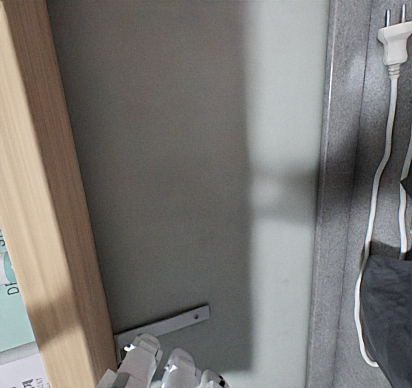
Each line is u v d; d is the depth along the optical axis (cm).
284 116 38.5
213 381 13.1
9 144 9.1
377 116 39.3
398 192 38.4
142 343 13.0
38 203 9.9
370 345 39.0
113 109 30.5
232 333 45.8
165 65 31.2
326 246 46.4
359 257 46.3
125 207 33.8
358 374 51.0
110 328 32.8
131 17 28.8
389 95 37.3
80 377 12.4
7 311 18.2
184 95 32.8
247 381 50.2
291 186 42.2
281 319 49.2
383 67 37.4
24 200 9.7
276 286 46.6
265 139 38.4
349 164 43.4
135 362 10.9
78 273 13.2
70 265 11.2
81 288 13.3
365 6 37.0
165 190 35.1
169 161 34.3
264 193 40.7
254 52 34.6
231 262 41.8
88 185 31.6
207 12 31.4
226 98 34.8
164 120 32.8
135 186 33.6
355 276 47.8
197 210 37.5
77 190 21.8
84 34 27.7
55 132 14.5
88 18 27.5
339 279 49.9
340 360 54.7
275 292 46.9
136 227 35.0
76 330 11.7
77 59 28.1
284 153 40.2
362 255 45.7
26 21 11.5
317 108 40.2
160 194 35.0
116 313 37.1
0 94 8.7
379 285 34.4
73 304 11.4
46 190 9.9
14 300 18.2
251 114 36.6
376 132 39.9
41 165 9.7
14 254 10.1
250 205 40.4
